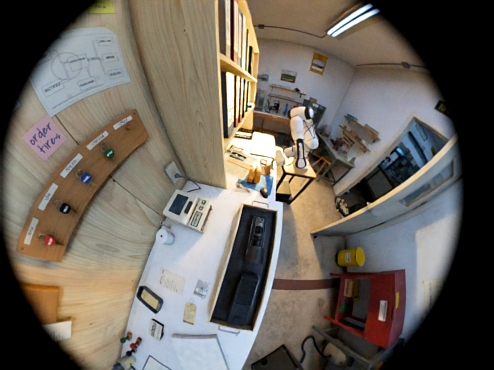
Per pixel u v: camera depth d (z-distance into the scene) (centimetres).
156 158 36.8
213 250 42.8
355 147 106.7
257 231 38.9
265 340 42.8
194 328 19.5
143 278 30.4
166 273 34.2
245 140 124.4
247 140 124.5
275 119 189.3
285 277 93.1
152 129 29.4
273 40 70.2
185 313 23.7
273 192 78.5
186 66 14.3
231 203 57.0
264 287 29.3
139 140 24.5
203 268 37.6
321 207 147.7
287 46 72.8
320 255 102.0
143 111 22.3
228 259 36.1
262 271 35.1
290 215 143.3
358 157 101.6
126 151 21.2
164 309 23.2
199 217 41.5
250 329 18.2
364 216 50.7
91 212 13.3
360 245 72.7
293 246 116.1
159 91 20.6
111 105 11.5
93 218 13.8
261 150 109.4
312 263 97.7
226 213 53.6
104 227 17.3
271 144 118.7
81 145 7.8
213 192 61.1
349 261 68.2
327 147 147.2
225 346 14.4
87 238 11.1
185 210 39.7
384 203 29.1
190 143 39.7
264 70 137.4
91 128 9.2
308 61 83.3
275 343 37.6
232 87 30.3
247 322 21.4
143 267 33.4
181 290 30.3
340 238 110.1
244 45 21.6
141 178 31.5
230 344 15.2
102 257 14.7
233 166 95.0
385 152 46.3
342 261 79.5
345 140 132.1
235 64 21.2
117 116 14.8
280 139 249.3
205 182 63.3
